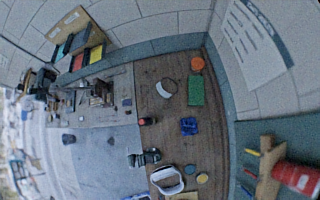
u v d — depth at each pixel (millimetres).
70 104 1019
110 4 413
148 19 577
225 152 673
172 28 675
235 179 499
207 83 849
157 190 726
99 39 643
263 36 218
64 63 772
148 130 857
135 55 945
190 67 905
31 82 795
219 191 618
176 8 505
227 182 582
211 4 451
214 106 801
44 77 678
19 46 292
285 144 150
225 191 568
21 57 392
